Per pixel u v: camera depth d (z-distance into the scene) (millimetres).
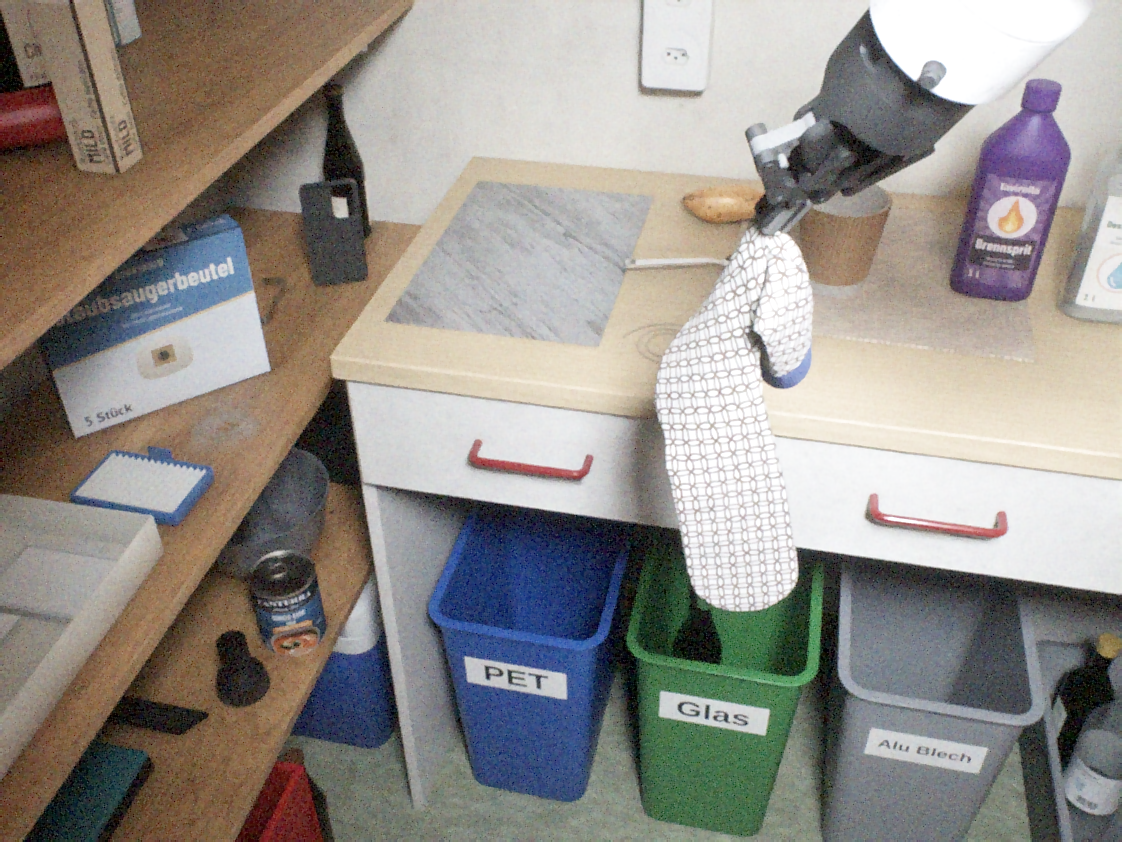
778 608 1832
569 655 1504
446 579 1579
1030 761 1751
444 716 1797
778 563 865
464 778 1797
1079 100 1373
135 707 1356
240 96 1144
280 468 1651
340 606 1515
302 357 1381
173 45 1277
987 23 482
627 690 1938
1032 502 1101
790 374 775
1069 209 1446
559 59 1494
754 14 1400
